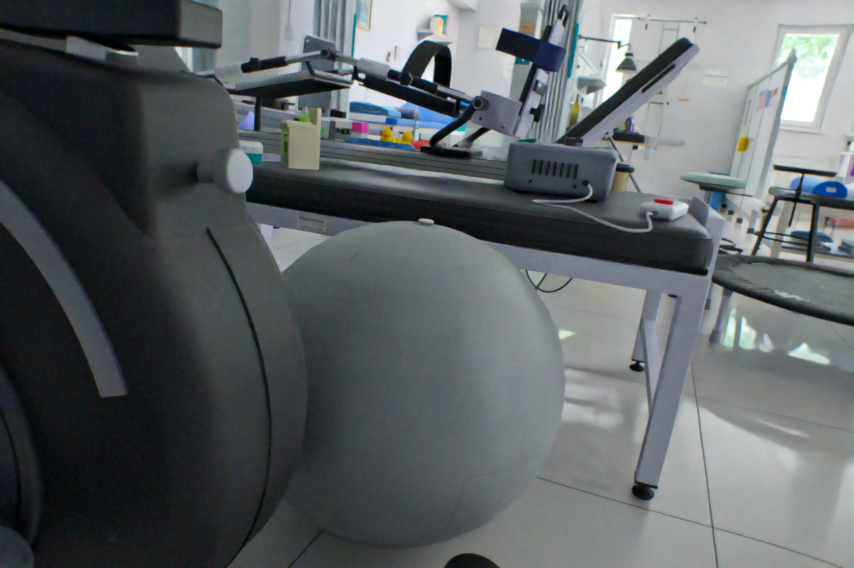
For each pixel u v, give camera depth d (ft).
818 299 6.133
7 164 1.293
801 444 4.387
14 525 1.552
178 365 1.305
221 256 1.487
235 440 1.429
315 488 2.324
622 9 22.527
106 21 1.348
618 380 5.258
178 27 1.291
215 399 1.365
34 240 1.301
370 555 2.841
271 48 12.847
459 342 2.251
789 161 21.335
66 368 1.385
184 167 1.401
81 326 1.313
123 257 1.277
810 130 21.002
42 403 1.449
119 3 1.324
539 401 2.434
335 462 2.232
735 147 22.010
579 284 8.569
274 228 10.219
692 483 3.738
